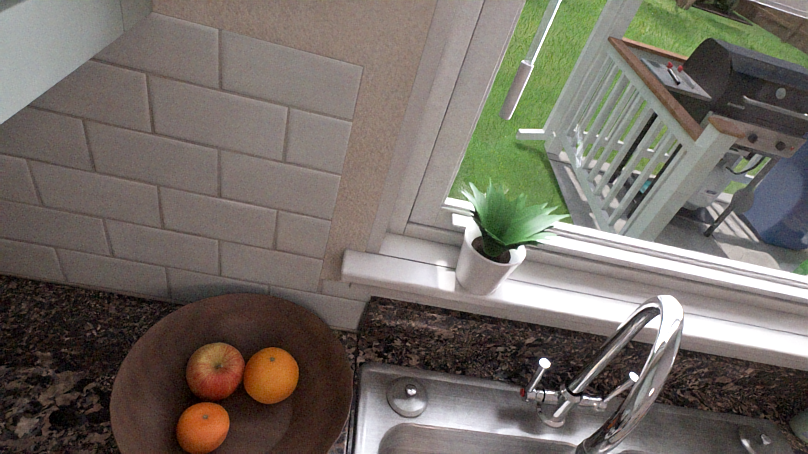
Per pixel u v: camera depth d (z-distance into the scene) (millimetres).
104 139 559
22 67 300
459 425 731
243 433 633
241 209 632
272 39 486
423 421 720
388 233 729
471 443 751
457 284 688
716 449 830
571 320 719
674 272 767
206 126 549
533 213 655
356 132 559
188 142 565
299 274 716
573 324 785
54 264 699
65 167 587
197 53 493
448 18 474
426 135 620
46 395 606
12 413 582
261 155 577
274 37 485
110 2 384
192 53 492
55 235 661
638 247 770
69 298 710
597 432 494
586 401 754
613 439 477
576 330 814
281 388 639
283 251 686
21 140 559
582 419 800
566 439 764
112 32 396
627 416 465
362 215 643
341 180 605
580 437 774
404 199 689
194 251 683
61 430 582
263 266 704
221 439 594
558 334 795
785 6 526
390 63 504
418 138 623
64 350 653
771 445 862
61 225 649
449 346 812
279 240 669
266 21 474
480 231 638
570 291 746
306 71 507
